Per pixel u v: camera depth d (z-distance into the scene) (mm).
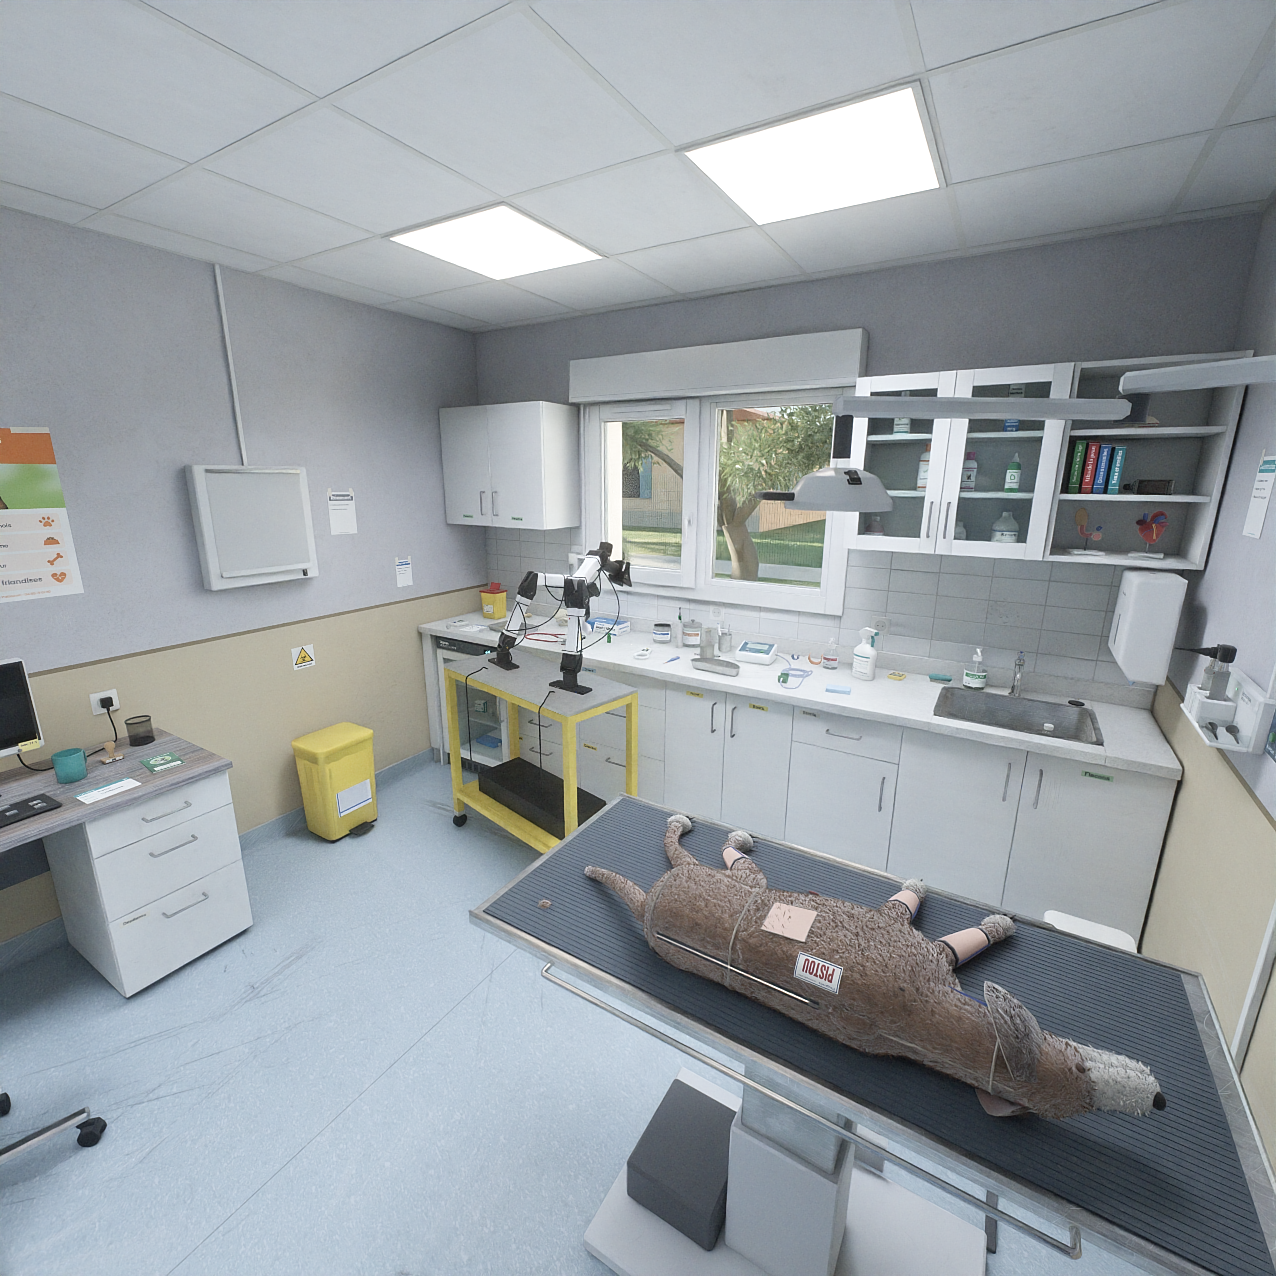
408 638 3607
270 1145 1668
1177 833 1888
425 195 1899
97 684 2379
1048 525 2181
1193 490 2168
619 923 1276
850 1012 953
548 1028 2025
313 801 3010
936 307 2483
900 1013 930
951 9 1134
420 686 3730
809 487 823
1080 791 2063
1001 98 1398
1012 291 2346
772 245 2289
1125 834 2022
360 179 1798
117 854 2017
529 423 3246
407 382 3377
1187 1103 916
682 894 1132
